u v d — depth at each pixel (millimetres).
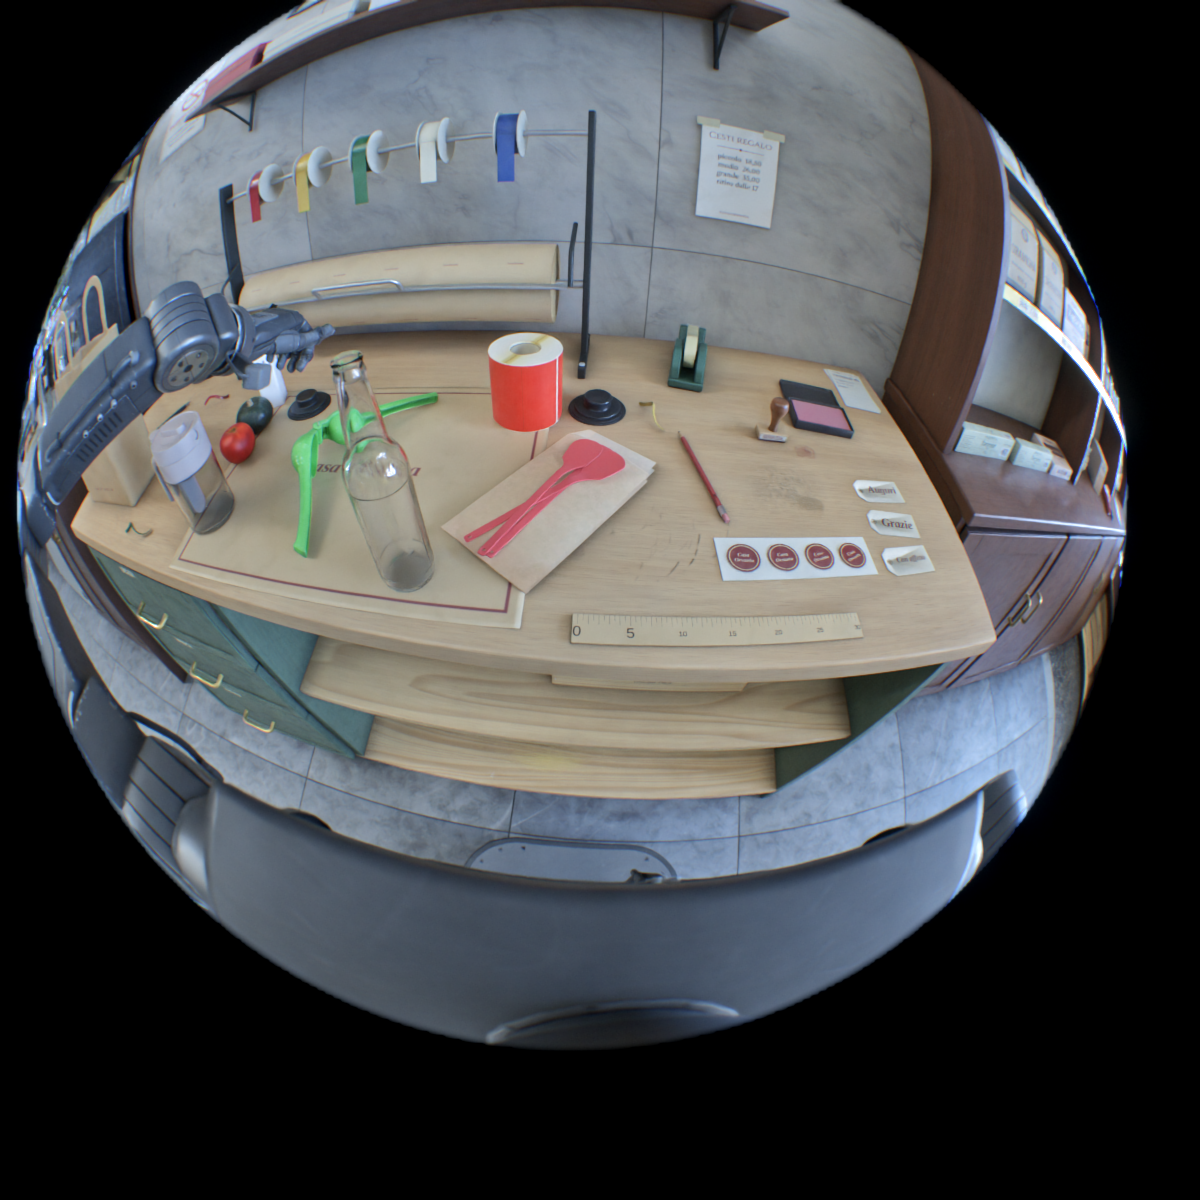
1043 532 596
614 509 558
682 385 754
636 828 993
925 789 915
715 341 894
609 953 69
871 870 74
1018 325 661
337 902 71
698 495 581
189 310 238
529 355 613
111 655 1077
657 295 844
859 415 742
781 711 753
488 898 81
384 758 1009
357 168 560
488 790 1067
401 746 1041
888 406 887
